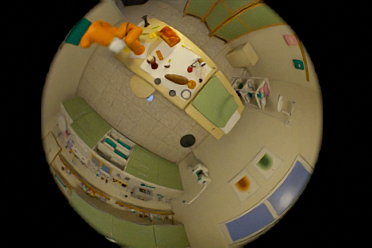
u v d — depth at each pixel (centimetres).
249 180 70.8
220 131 118.4
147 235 29.0
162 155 199.7
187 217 84.6
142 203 98.3
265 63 96.2
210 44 131.2
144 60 71.7
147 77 78.8
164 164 175.2
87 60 79.9
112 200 64.2
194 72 85.1
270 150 69.5
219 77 91.5
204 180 95.4
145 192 101.9
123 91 136.0
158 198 125.1
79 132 68.1
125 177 93.3
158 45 68.2
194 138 195.0
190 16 98.7
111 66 112.7
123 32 32.4
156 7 74.6
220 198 82.4
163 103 158.8
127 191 100.4
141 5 60.6
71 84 67.6
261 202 37.3
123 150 130.9
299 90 41.8
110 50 98.5
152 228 45.6
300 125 36.4
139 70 74.5
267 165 62.6
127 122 157.2
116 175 91.0
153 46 67.8
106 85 123.0
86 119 94.2
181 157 212.3
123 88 134.2
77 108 82.4
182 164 198.6
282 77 77.2
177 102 93.6
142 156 150.0
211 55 140.5
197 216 77.7
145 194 99.2
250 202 47.4
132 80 91.8
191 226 64.3
